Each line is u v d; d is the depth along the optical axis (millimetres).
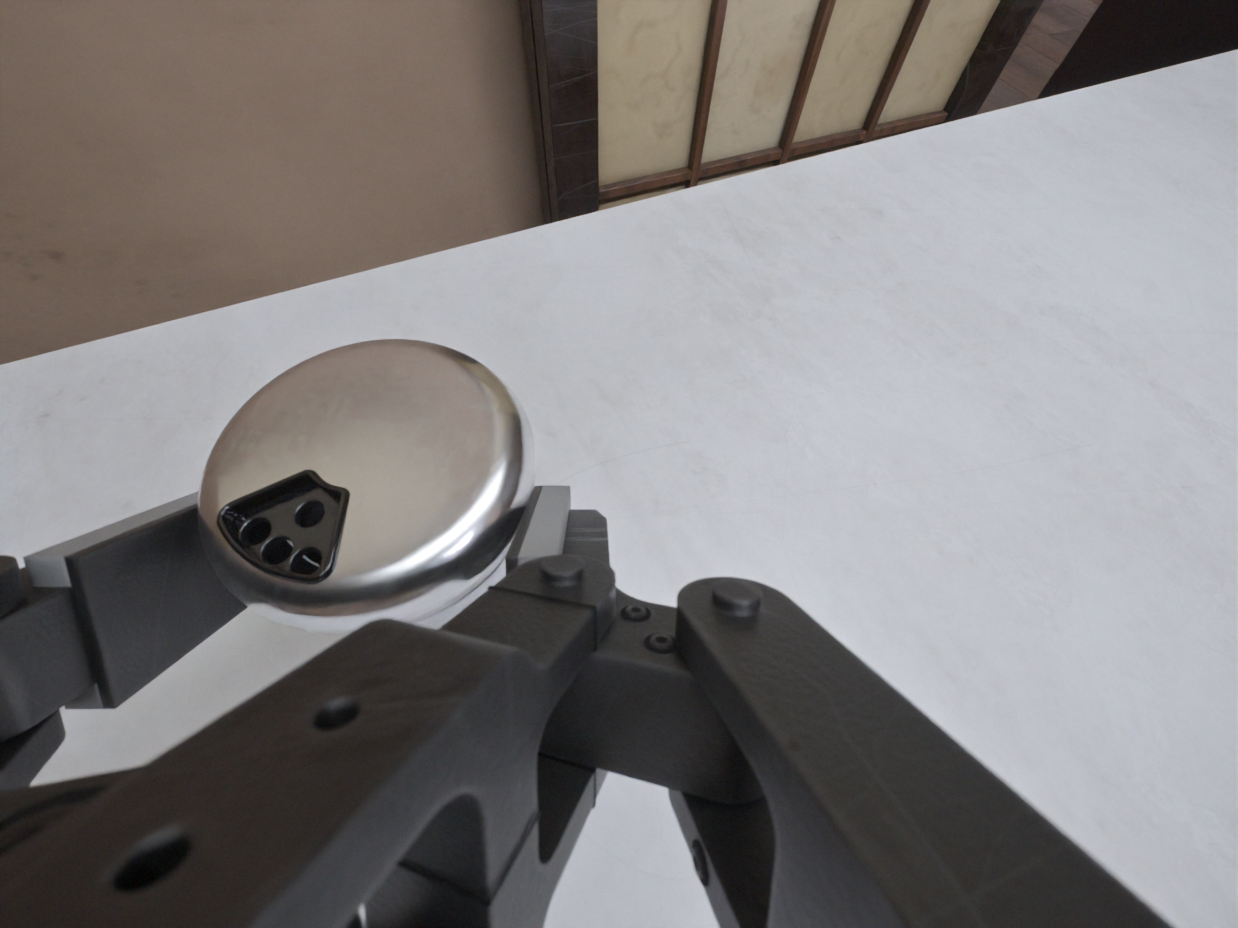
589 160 393
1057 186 329
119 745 169
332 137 384
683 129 413
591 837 158
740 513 213
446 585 76
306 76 349
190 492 215
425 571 74
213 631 86
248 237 420
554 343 258
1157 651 187
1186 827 161
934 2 403
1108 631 191
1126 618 193
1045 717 176
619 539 206
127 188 363
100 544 67
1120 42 1271
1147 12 1211
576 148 382
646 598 195
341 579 72
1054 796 165
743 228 304
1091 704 178
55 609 62
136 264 405
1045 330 266
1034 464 226
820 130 463
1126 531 211
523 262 287
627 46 349
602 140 396
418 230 468
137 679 72
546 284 279
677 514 212
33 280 388
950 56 449
